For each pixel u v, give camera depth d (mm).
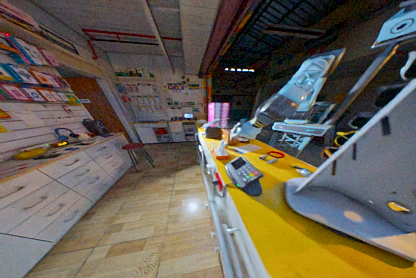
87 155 1134
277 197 295
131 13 1240
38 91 987
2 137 825
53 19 1269
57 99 1131
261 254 181
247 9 812
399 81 3038
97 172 1224
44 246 750
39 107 1052
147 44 1761
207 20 962
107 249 817
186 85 2568
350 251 184
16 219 650
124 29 1491
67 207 907
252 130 408
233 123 7203
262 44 4231
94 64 1710
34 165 760
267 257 177
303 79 378
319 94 4902
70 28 1456
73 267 726
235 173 378
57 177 867
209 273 695
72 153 981
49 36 1217
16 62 942
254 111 6229
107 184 1297
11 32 895
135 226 974
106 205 1187
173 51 2082
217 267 721
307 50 3261
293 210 258
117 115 2370
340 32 2431
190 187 1446
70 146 1136
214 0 783
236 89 7289
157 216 1063
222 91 7301
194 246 831
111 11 1213
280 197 295
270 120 357
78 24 1397
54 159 849
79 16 1275
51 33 1240
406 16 453
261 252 183
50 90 1088
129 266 728
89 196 1100
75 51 1496
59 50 1273
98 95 2046
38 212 742
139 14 1254
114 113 2297
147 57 2208
